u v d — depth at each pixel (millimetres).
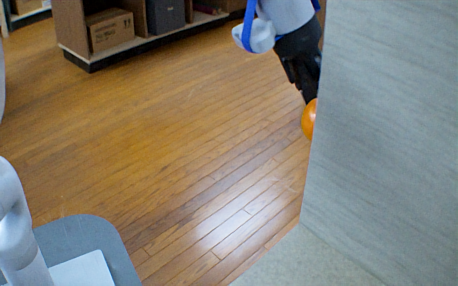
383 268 439
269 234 1319
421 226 373
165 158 1684
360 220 446
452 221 338
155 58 2574
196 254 1265
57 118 2008
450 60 285
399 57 328
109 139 1820
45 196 1514
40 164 1688
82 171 1635
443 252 358
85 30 2222
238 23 3126
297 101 2043
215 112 1973
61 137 1857
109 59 2488
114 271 841
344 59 382
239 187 1518
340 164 441
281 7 442
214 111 1982
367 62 360
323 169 466
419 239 381
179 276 1197
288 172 1577
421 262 387
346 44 372
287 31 459
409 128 348
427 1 281
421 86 320
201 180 1560
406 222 389
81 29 2240
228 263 1230
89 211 1440
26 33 3354
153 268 1225
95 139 1826
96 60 2367
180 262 1241
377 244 435
